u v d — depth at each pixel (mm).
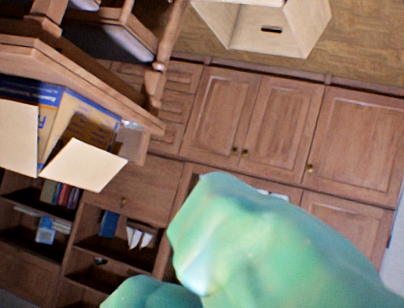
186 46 3100
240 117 2955
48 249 3792
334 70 2764
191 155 3010
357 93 2739
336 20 2142
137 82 3256
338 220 2765
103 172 1667
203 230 64
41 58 1226
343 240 61
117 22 1747
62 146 1509
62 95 1461
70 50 1424
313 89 2833
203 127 3023
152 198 3192
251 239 62
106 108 1674
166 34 1949
